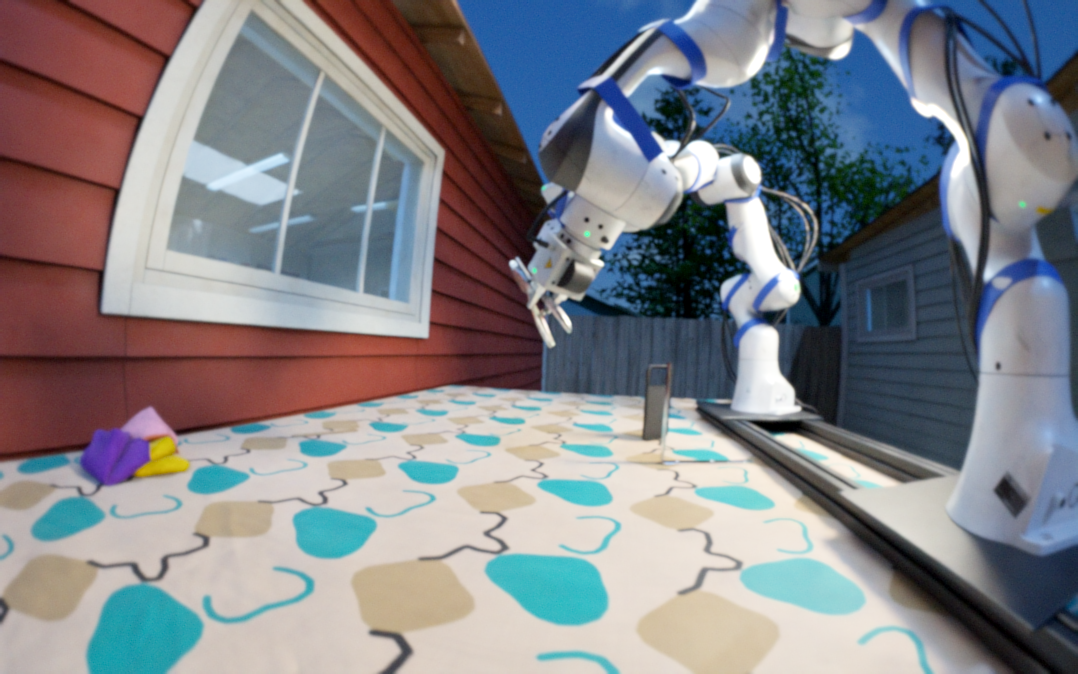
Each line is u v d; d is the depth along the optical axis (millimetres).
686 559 300
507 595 251
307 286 932
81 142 248
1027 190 97
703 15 302
